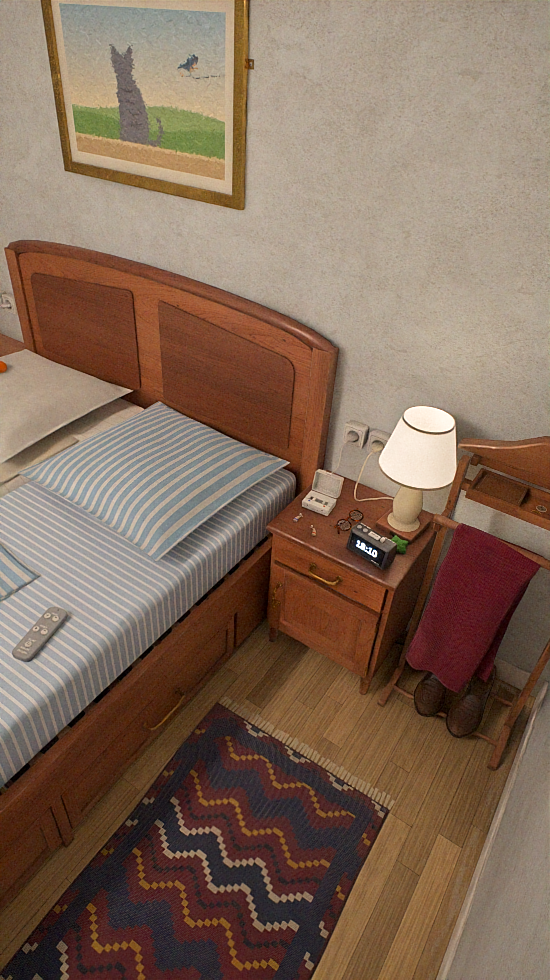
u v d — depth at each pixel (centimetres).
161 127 179.9
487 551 151.3
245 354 197.8
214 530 181.9
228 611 191.3
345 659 195.5
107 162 198.0
